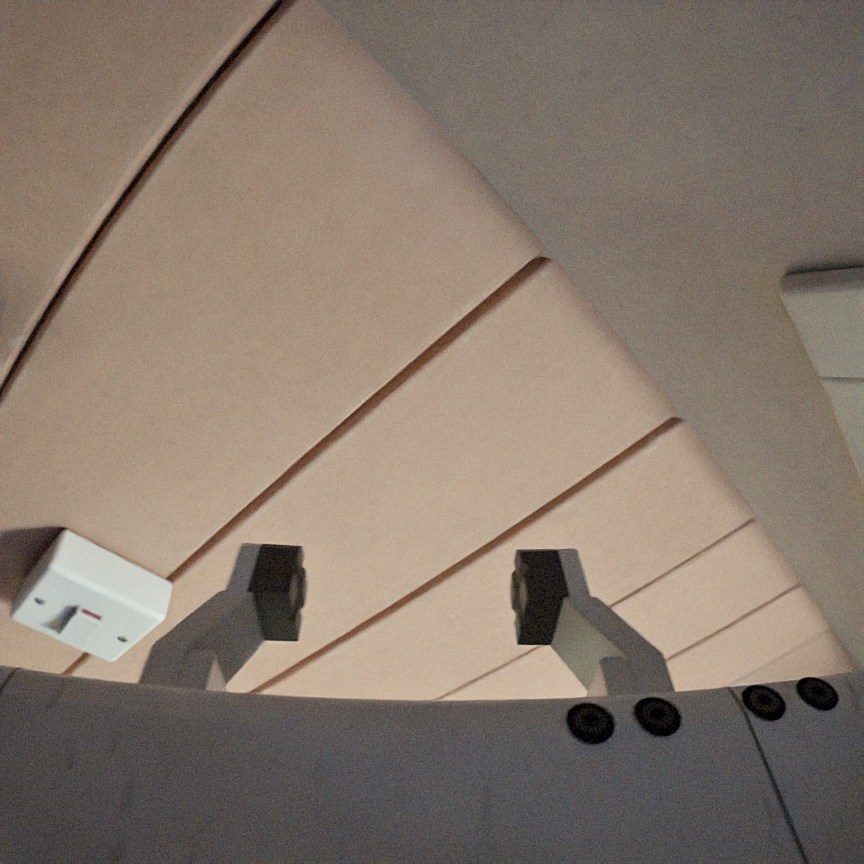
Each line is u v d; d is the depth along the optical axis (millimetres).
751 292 190
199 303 228
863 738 83
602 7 127
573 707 93
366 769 83
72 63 166
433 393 268
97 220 203
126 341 234
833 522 304
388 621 378
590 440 296
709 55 124
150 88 175
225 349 242
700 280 199
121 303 224
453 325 250
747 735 86
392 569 345
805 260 164
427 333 248
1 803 72
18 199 191
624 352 264
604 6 126
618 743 87
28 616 301
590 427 290
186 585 339
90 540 307
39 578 282
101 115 178
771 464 286
